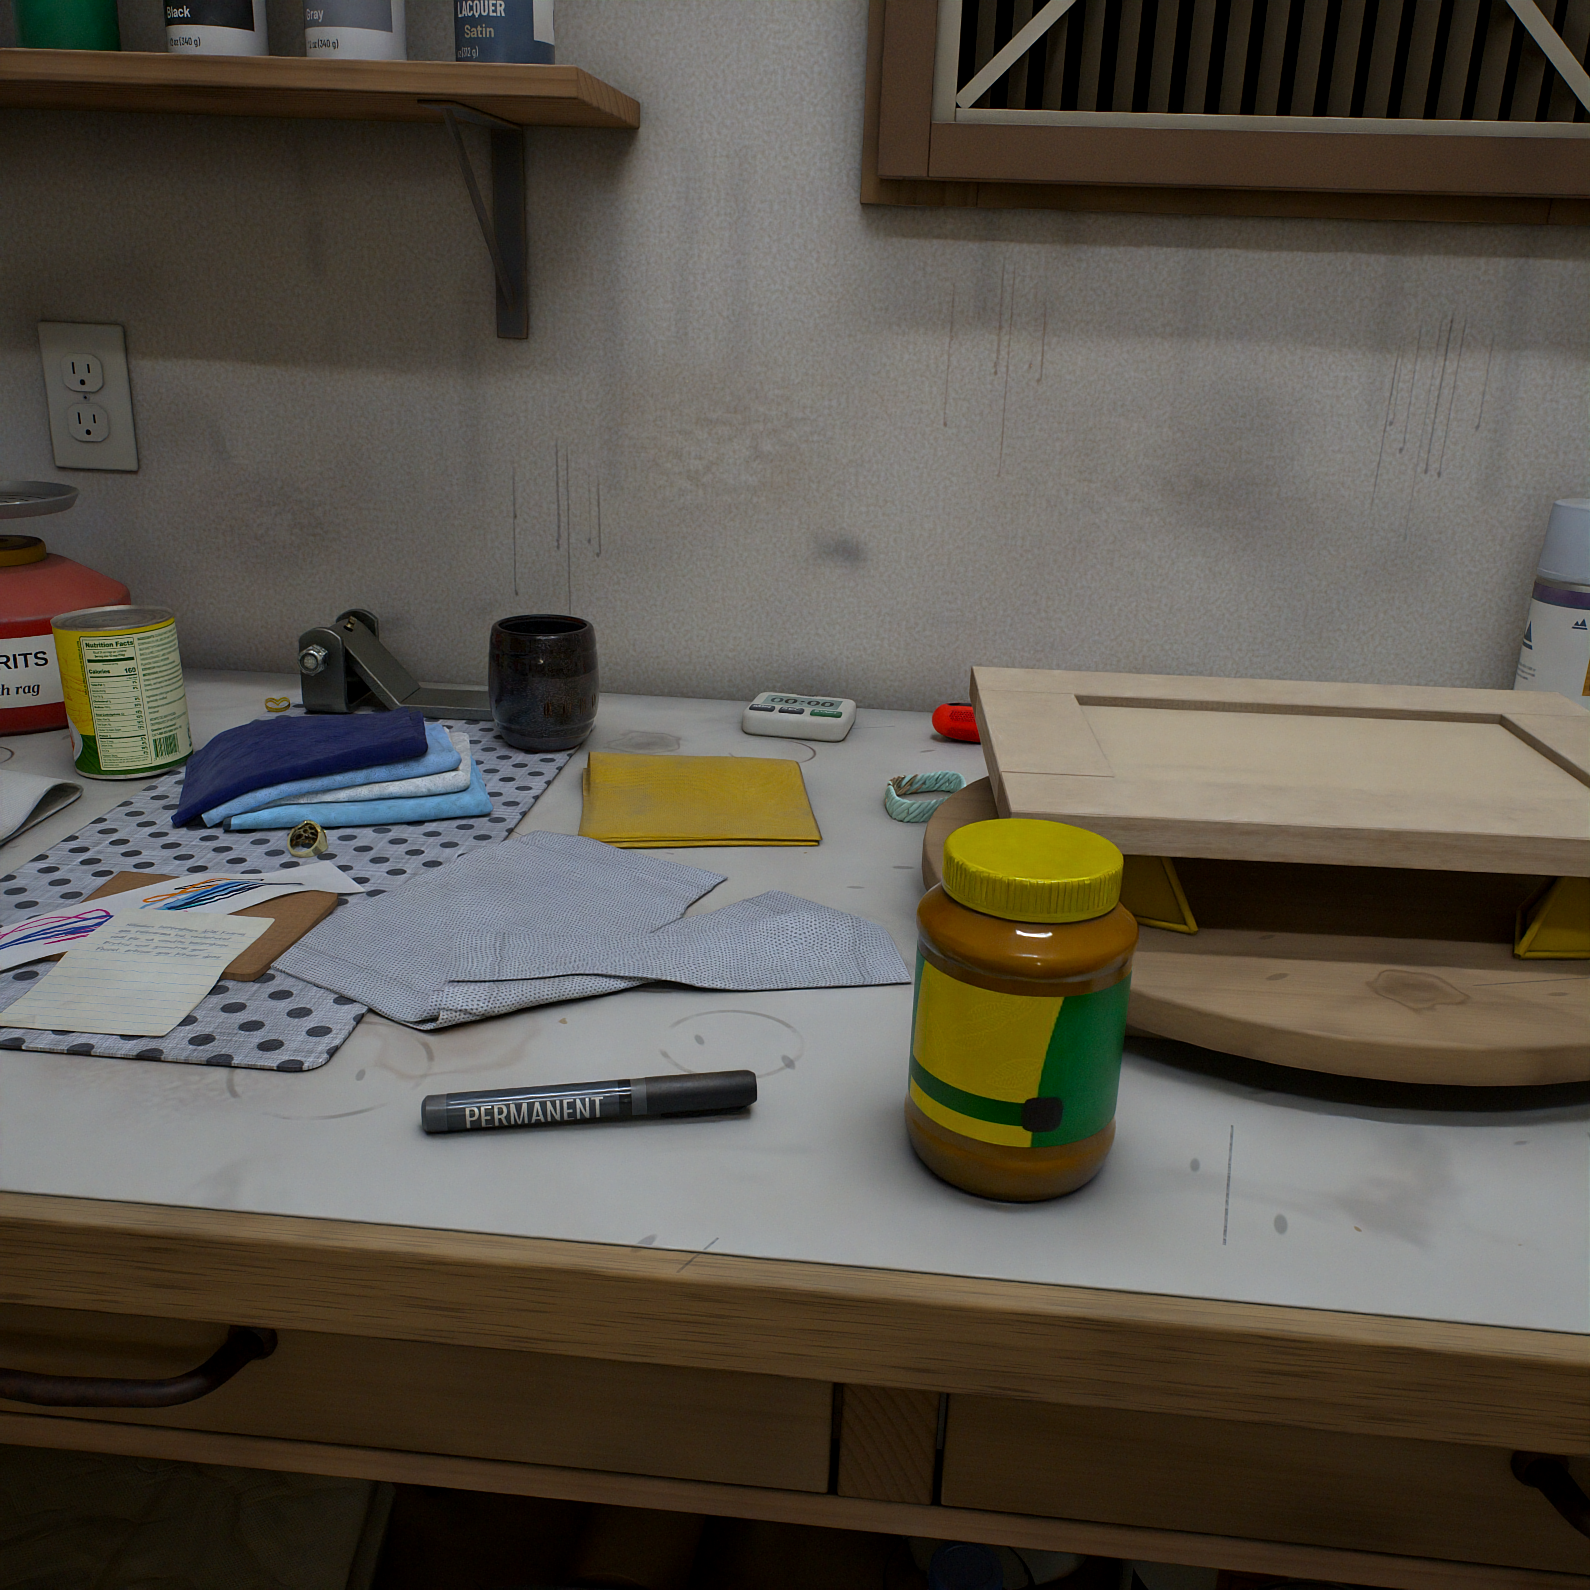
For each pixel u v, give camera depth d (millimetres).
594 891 849
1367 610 1177
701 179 1124
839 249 1130
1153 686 909
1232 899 776
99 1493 1155
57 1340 642
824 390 1164
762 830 947
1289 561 1171
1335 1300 531
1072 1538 626
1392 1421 520
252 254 1174
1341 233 1094
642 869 882
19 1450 1196
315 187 1153
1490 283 1095
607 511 1210
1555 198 1062
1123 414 1148
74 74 953
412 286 1169
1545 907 718
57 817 936
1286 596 1179
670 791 998
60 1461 1185
